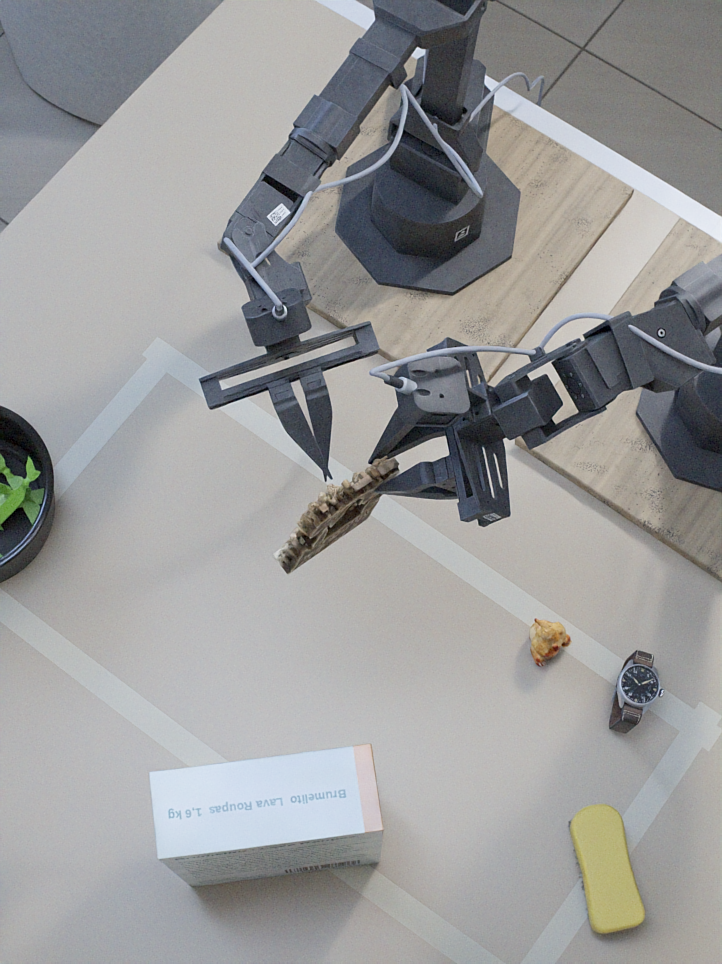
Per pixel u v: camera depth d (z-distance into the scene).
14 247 1.704
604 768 1.485
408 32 1.264
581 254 1.675
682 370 1.118
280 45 1.803
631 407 1.608
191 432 1.619
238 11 1.823
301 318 1.133
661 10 2.711
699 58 2.671
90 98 2.511
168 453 1.611
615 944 1.422
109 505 1.590
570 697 1.511
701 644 1.530
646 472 1.581
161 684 1.520
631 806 1.470
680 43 2.683
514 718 1.504
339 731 1.501
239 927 1.432
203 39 1.808
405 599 1.550
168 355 1.652
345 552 1.569
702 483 1.567
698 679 1.517
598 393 1.097
